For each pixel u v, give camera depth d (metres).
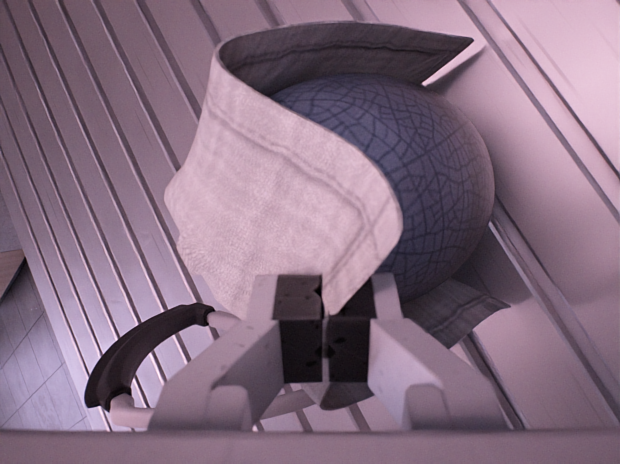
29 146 0.507
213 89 0.099
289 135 0.092
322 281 0.100
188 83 0.334
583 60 0.186
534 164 0.202
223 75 0.094
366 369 0.094
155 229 0.381
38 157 0.496
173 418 0.067
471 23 0.210
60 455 0.054
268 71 0.133
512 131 0.206
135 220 0.397
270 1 0.293
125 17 0.369
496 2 0.203
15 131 0.525
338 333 0.090
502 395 0.233
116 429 0.470
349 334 0.090
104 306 0.454
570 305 0.201
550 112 0.206
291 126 0.090
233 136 0.099
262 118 0.093
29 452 0.055
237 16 0.296
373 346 0.089
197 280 0.356
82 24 0.409
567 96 0.191
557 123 0.205
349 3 0.252
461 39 0.189
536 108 0.199
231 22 0.300
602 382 0.207
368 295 0.094
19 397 3.125
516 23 0.199
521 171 0.206
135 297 0.413
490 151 0.213
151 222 0.383
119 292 0.429
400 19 0.230
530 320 0.212
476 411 0.067
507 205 0.211
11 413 3.275
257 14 0.286
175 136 0.349
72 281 0.492
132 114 0.380
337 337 0.090
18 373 3.071
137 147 0.381
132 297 0.416
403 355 0.080
